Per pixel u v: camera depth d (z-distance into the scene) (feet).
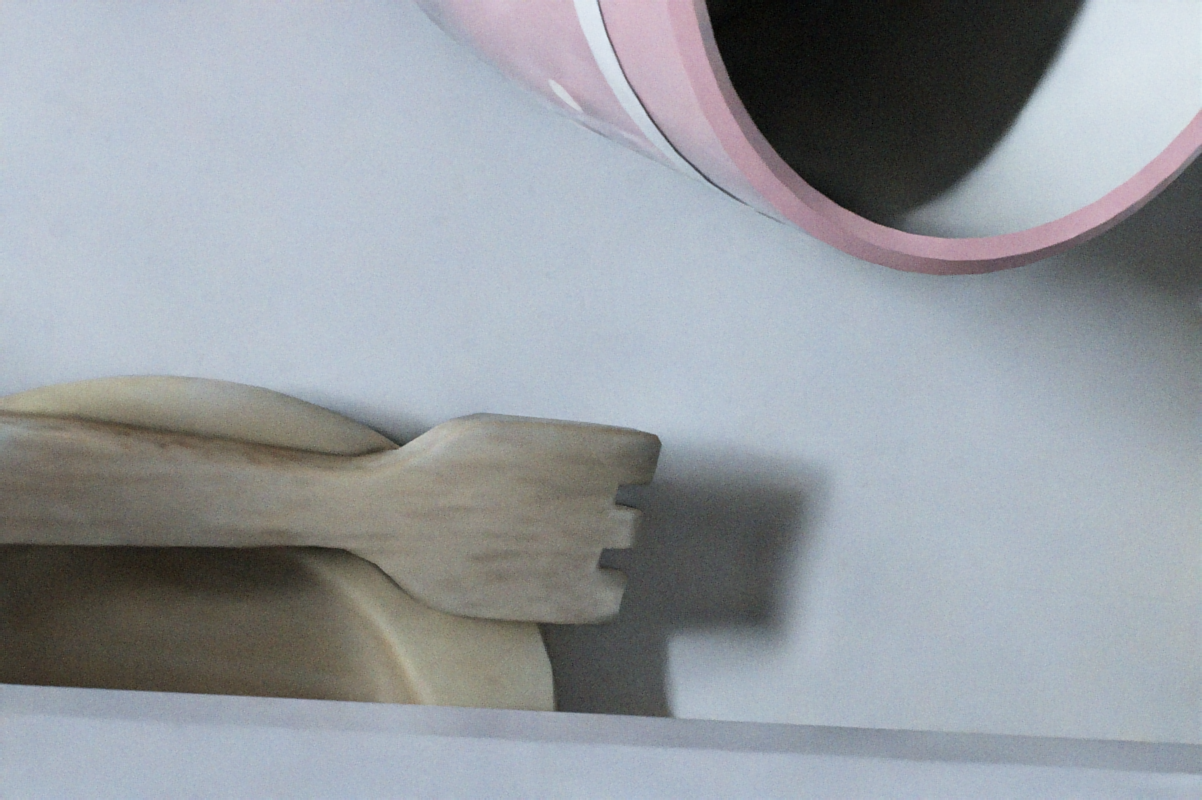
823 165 0.940
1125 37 0.923
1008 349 1.258
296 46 1.031
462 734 0.256
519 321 1.121
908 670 1.294
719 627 1.228
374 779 0.243
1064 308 1.267
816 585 1.248
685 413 1.179
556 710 1.151
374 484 1.046
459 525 1.072
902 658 1.289
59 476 0.979
